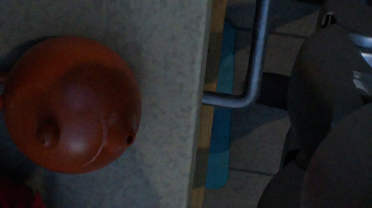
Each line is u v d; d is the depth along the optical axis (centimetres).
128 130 38.4
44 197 48.7
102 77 38.3
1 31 43.7
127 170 46.4
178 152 45.2
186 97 43.4
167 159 45.5
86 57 38.6
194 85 43.0
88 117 37.8
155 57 42.6
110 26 42.2
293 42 129.6
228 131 136.9
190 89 43.1
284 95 129.8
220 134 137.4
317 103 63.7
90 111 37.8
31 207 43.9
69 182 47.7
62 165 39.5
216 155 139.5
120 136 38.3
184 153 45.1
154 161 45.8
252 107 136.7
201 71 43.0
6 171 48.3
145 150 45.5
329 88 63.9
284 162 112.6
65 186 47.9
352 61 72.9
